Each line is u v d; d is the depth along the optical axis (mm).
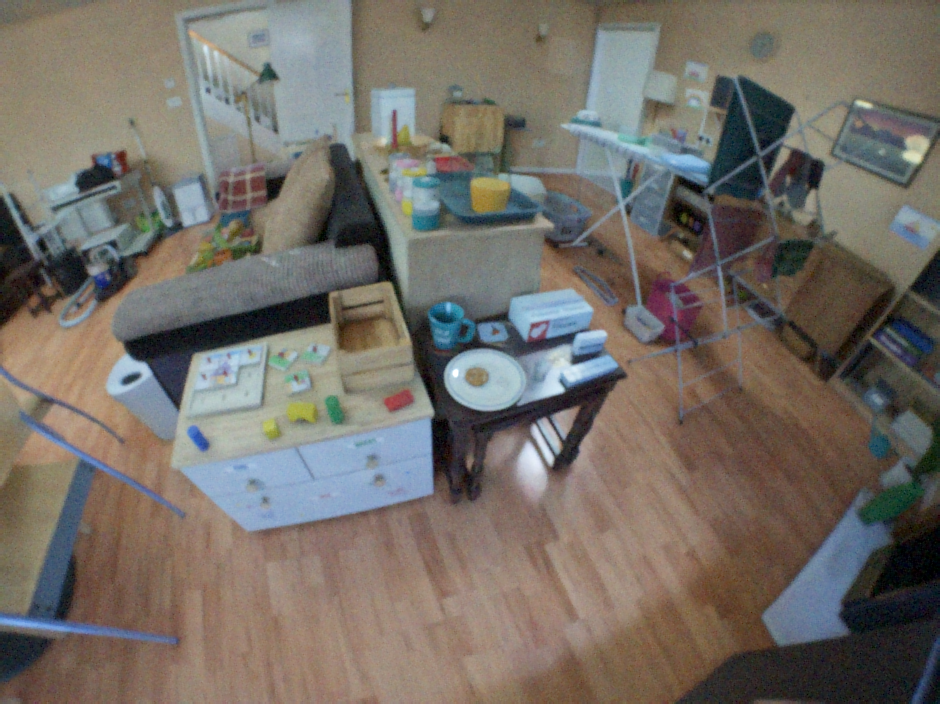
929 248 1067
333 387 870
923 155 967
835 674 325
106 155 1955
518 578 975
